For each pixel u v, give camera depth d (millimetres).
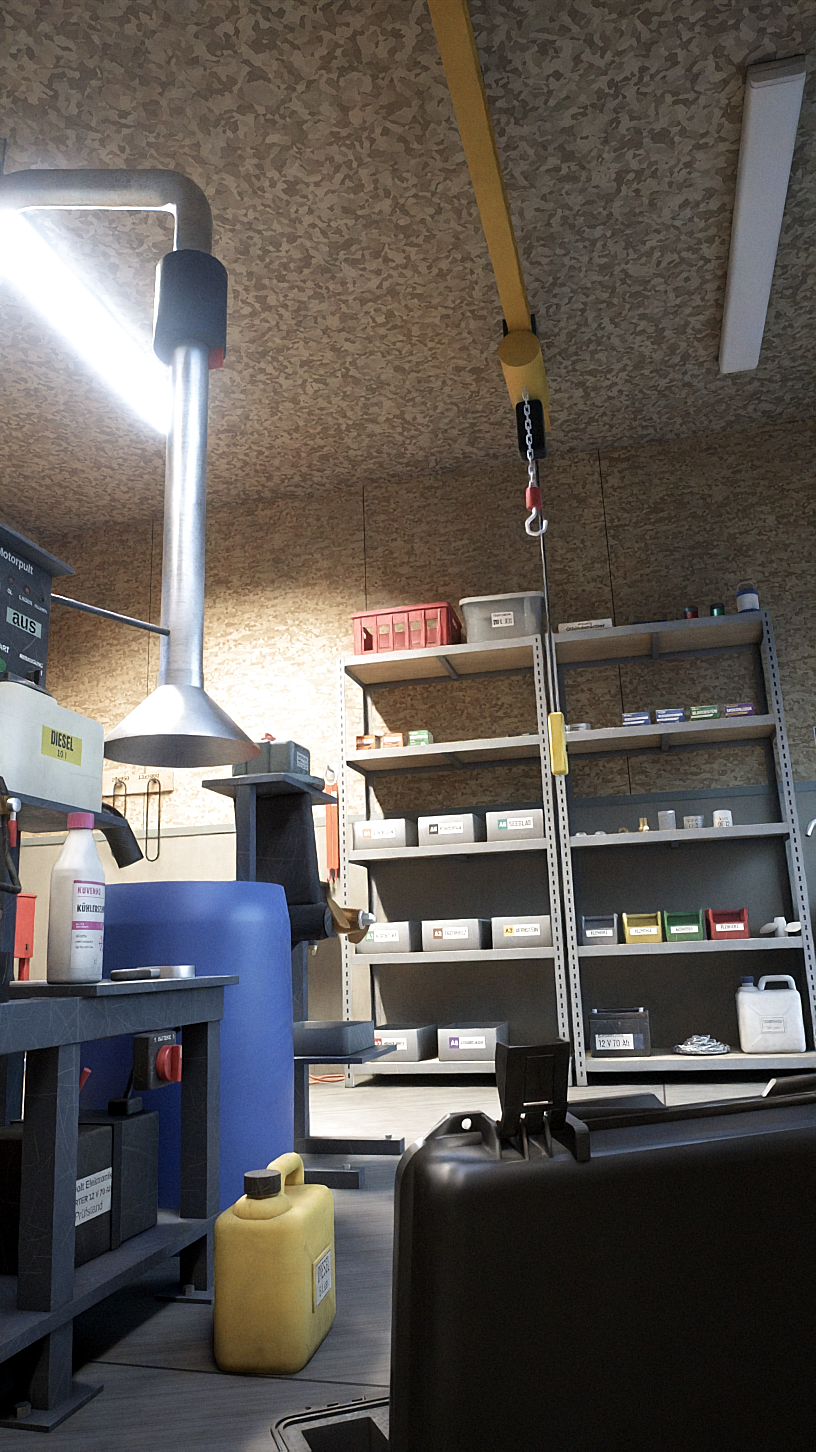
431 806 4623
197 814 4920
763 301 3615
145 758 2356
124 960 1865
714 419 4570
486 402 4370
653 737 4213
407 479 5053
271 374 4098
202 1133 1599
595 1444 546
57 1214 1184
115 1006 1354
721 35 2590
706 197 3183
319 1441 831
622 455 4784
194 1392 1185
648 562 4627
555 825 4452
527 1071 558
